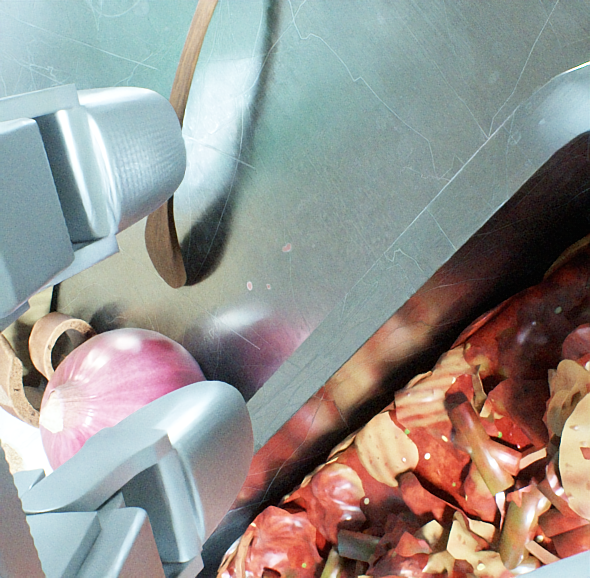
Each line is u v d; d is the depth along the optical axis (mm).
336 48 287
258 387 336
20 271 100
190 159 346
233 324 341
